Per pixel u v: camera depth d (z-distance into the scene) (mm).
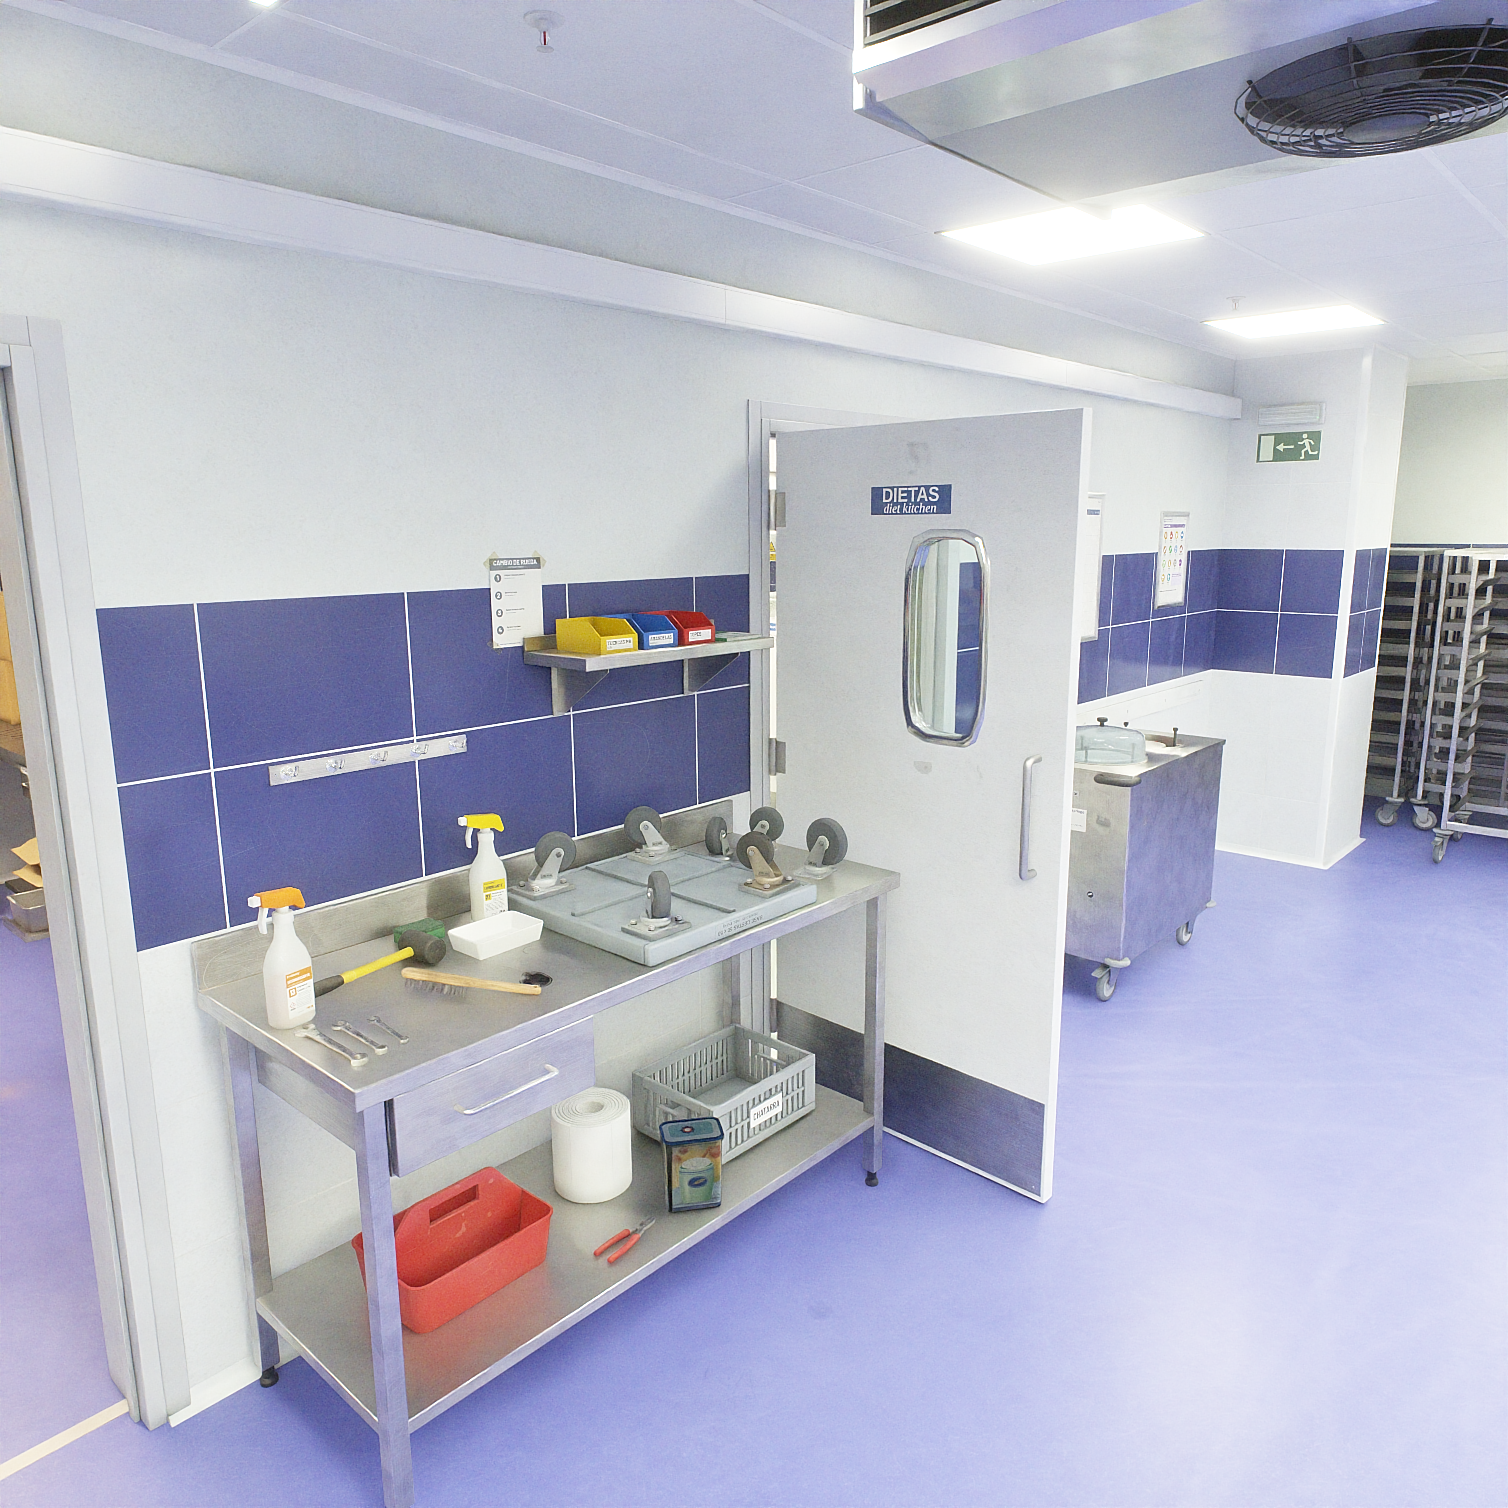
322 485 2299
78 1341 2527
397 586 2453
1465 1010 4192
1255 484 5881
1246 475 5904
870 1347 2494
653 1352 2483
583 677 2733
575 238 2683
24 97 1841
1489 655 6298
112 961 2108
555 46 2028
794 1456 2204
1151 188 1928
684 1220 2593
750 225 3111
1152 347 5101
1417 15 1269
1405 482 7111
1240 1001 4283
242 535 2192
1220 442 5847
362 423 2346
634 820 2887
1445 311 4647
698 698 3198
